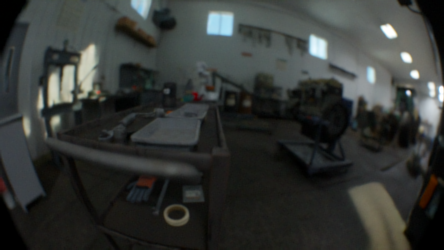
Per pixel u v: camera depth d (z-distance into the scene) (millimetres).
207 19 5197
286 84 6133
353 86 6319
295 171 1819
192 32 5336
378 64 5963
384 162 1769
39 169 711
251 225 956
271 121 5438
